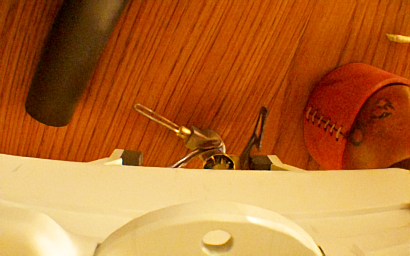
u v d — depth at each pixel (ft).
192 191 0.346
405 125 0.468
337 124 0.576
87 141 0.663
